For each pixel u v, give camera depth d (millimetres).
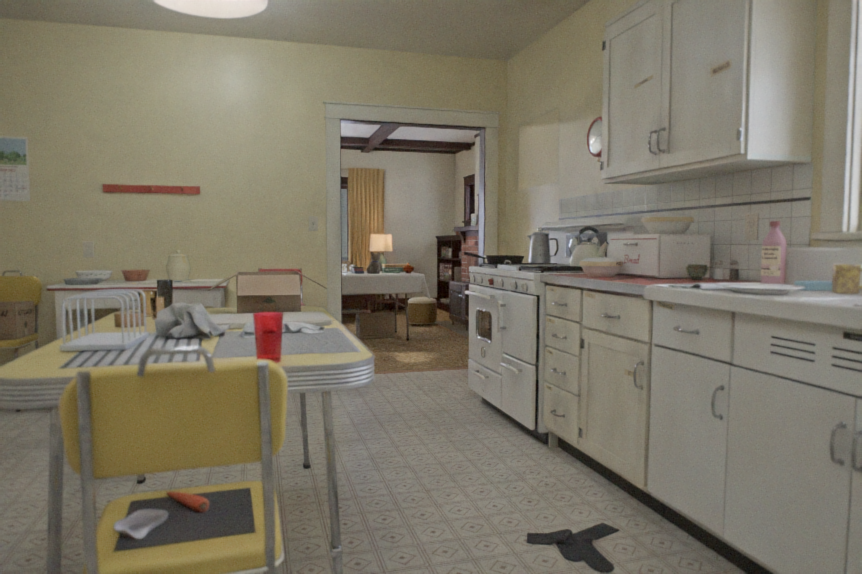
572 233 3949
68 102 4316
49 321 4379
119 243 4469
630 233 3340
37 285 4214
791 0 2273
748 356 1859
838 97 2208
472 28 4398
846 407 1543
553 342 3093
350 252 9609
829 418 1591
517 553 2121
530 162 4779
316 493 2630
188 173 4564
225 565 1212
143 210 4497
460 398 4267
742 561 2002
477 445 3268
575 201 4098
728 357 1936
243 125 4645
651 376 2322
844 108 2186
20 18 4179
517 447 3237
